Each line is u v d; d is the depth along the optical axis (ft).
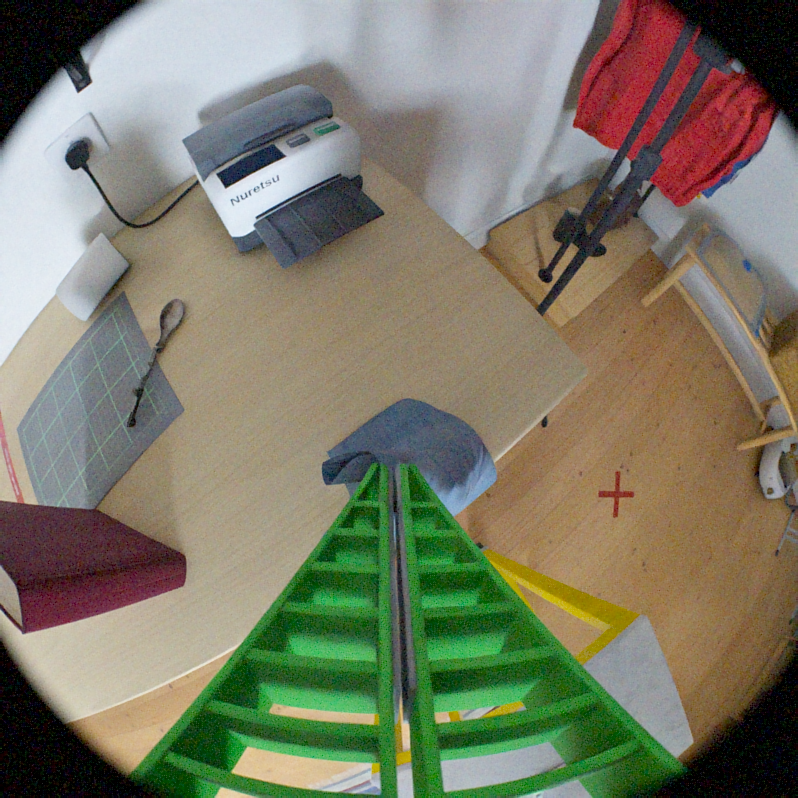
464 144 2.657
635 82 1.714
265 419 1.116
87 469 1.013
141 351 1.153
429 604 0.197
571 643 3.384
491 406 1.158
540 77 2.194
